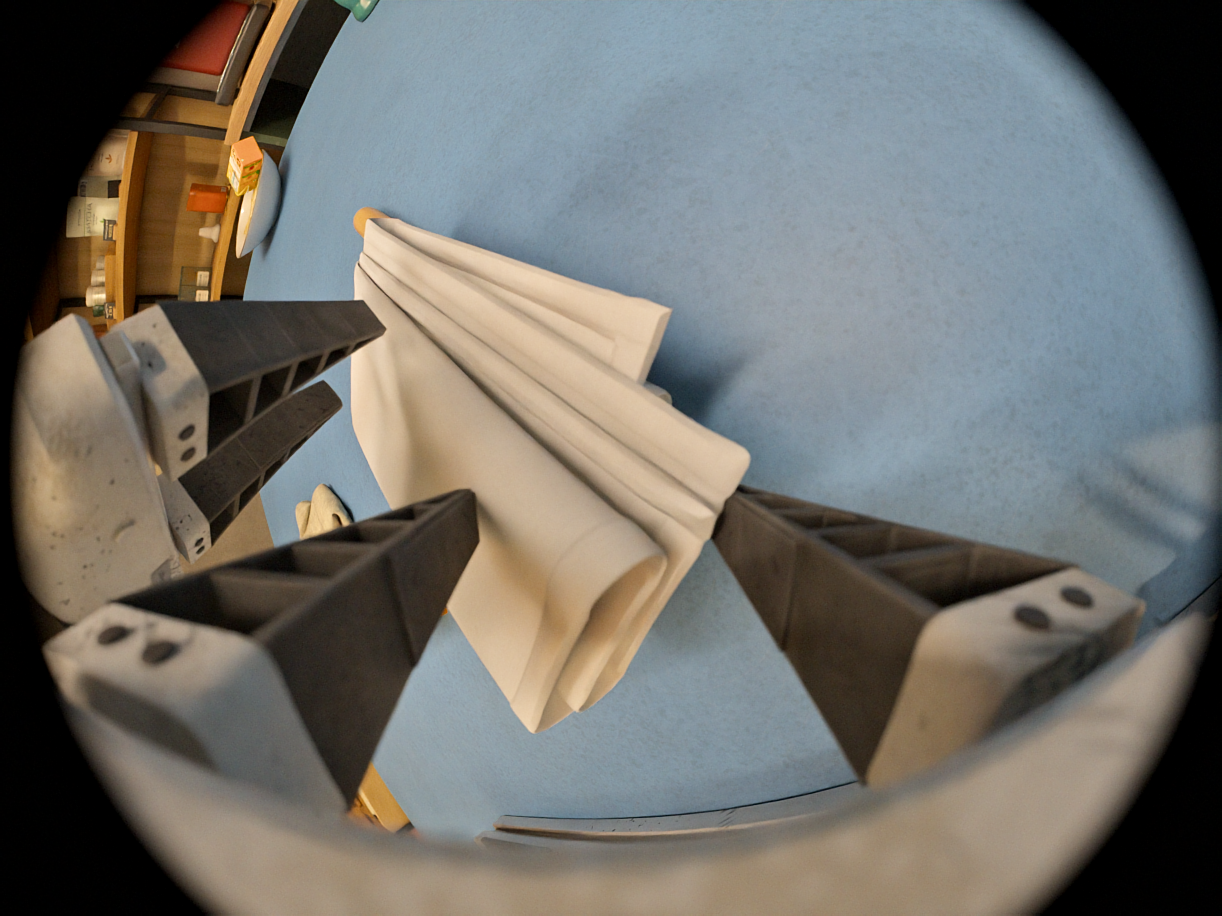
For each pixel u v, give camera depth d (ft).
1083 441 0.281
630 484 0.334
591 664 0.376
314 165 1.275
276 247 1.623
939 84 0.285
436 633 0.979
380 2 0.977
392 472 0.589
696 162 0.473
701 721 0.583
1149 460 0.231
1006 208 0.288
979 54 0.241
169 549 0.241
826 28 0.333
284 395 0.326
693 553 0.336
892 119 0.331
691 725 0.594
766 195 0.435
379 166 0.922
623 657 0.424
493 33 0.636
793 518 0.256
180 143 1.928
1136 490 0.244
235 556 5.646
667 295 0.527
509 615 0.395
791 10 0.347
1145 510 0.237
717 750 0.574
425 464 0.478
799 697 0.494
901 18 0.276
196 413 0.197
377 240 0.556
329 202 1.149
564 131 0.575
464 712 0.984
